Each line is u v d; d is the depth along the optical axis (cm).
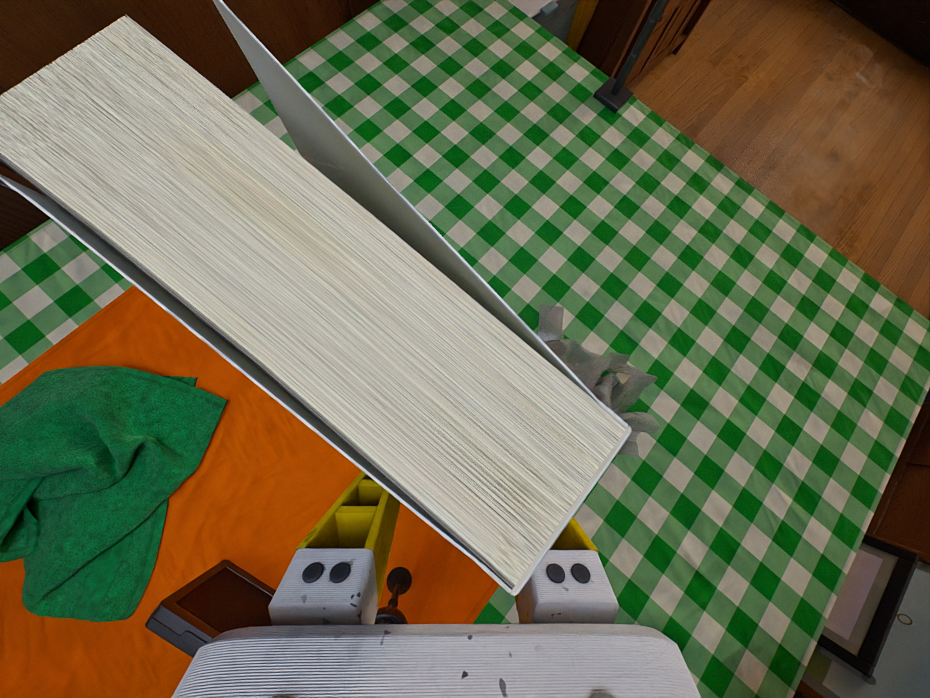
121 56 5.3
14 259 47.6
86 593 38.3
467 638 5.8
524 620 7.9
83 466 37.8
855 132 168.3
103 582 38.7
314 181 5.1
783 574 48.0
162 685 38.4
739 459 51.3
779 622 46.5
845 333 58.4
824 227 152.4
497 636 5.9
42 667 37.7
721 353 55.1
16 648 37.8
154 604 40.0
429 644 5.7
